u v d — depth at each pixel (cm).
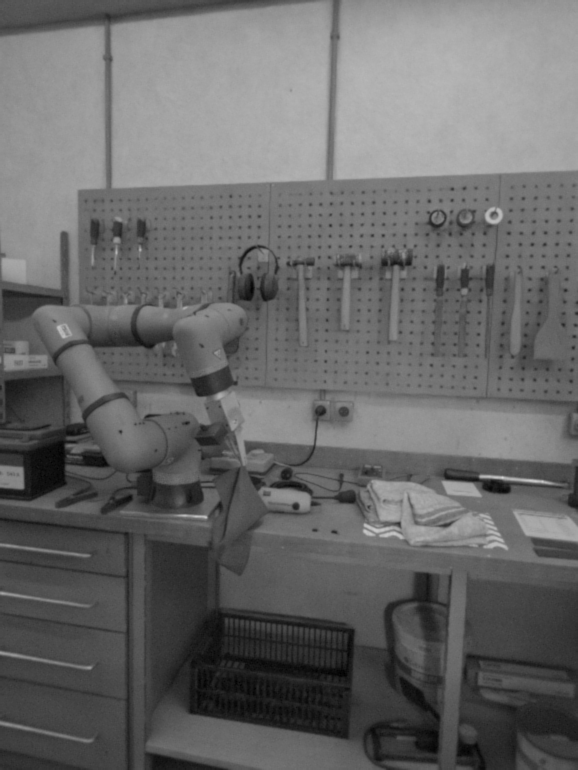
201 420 202.5
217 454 179.4
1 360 174.2
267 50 184.4
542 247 166.8
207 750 142.9
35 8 192.0
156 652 157.9
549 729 133.0
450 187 171.1
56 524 144.2
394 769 137.3
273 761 139.8
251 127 188.0
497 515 141.5
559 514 143.4
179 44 191.0
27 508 138.4
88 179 203.6
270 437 197.1
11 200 211.8
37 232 210.5
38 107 205.4
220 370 119.6
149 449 123.6
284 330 187.4
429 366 177.7
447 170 175.1
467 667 173.5
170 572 165.5
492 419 179.3
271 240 185.5
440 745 126.6
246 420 198.6
